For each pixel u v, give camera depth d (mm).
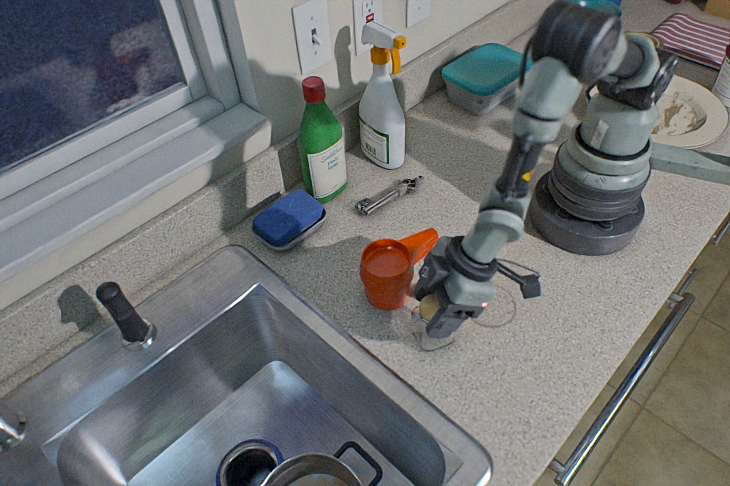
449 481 631
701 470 1492
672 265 837
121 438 782
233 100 871
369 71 1017
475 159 1029
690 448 1533
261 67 822
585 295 806
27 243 686
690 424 1580
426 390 713
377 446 845
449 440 663
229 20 769
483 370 730
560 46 487
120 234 789
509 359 739
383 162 1007
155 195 799
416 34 1065
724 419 1586
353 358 746
